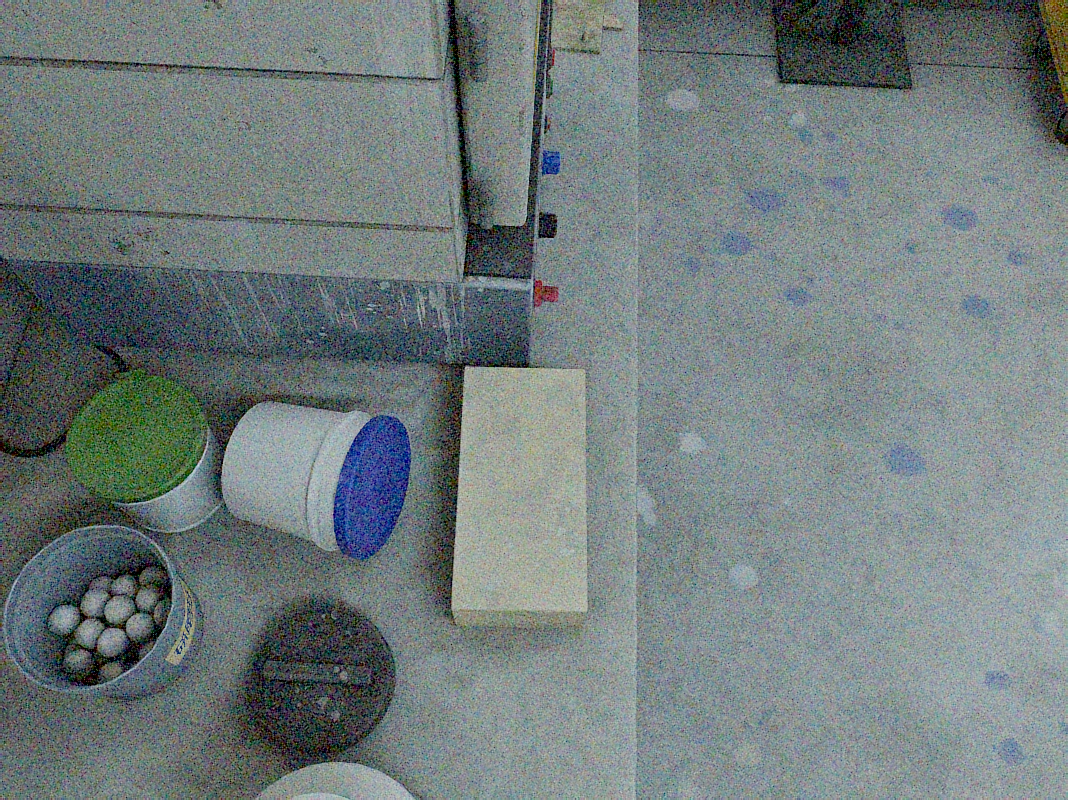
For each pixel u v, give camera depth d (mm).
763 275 2011
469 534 791
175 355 938
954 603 1696
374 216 710
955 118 2219
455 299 811
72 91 607
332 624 790
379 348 898
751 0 2389
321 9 536
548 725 785
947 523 1765
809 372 1906
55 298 846
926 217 2087
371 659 778
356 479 751
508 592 769
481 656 810
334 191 685
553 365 939
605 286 982
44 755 769
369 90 592
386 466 806
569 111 1090
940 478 1806
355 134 629
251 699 791
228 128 630
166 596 777
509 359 904
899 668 1643
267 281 801
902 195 2113
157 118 625
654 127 2194
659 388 1885
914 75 2279
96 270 800
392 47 559
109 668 745
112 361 934
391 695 785
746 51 2308
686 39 2324
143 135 641
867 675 1637
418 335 871
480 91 641
